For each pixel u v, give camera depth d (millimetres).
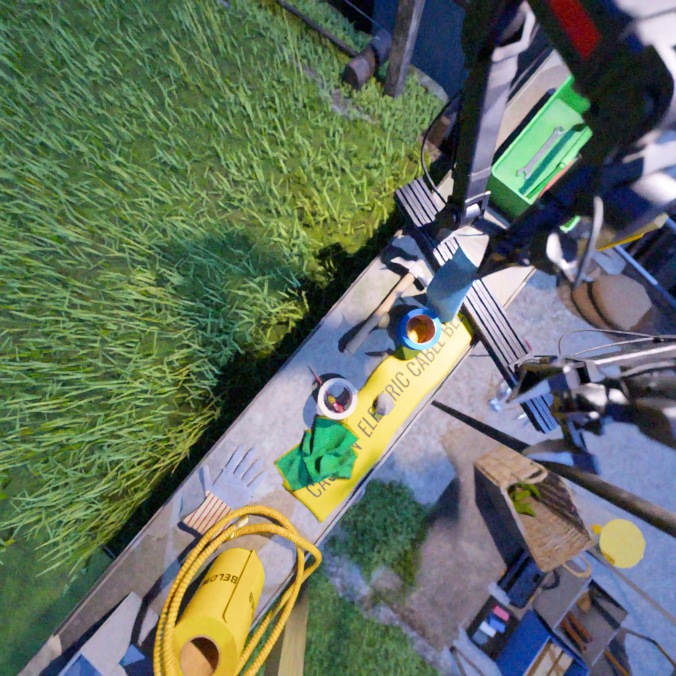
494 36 298
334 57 1116
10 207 1007
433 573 1453
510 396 322
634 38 202
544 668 1321
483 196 455
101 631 478
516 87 1220
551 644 1335
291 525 570
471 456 1513
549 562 1187
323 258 1023
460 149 416
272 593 578
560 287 1609
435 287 532
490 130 378
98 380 941
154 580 567
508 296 644
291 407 603
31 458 905
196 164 1052
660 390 274
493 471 1325
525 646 1338
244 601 476
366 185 1066
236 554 554
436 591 1445
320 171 1066
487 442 1520
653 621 1439
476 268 435
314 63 1096
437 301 557
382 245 1036
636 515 343
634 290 1382
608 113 225
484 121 365
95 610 563
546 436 1526
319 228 1036
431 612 1435
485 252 405
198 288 994
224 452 598
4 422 916
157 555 572
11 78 1071
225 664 418
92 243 1000
